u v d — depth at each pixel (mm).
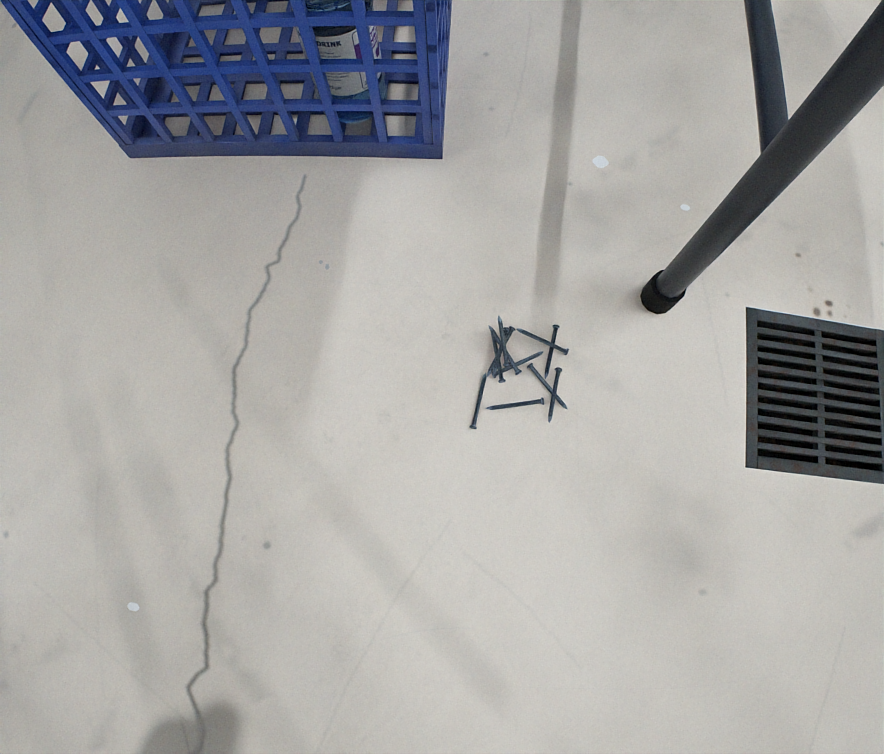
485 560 421
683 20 575
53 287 483
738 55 563
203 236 497
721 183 516
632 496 435
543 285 485
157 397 455
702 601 413
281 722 387
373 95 439
